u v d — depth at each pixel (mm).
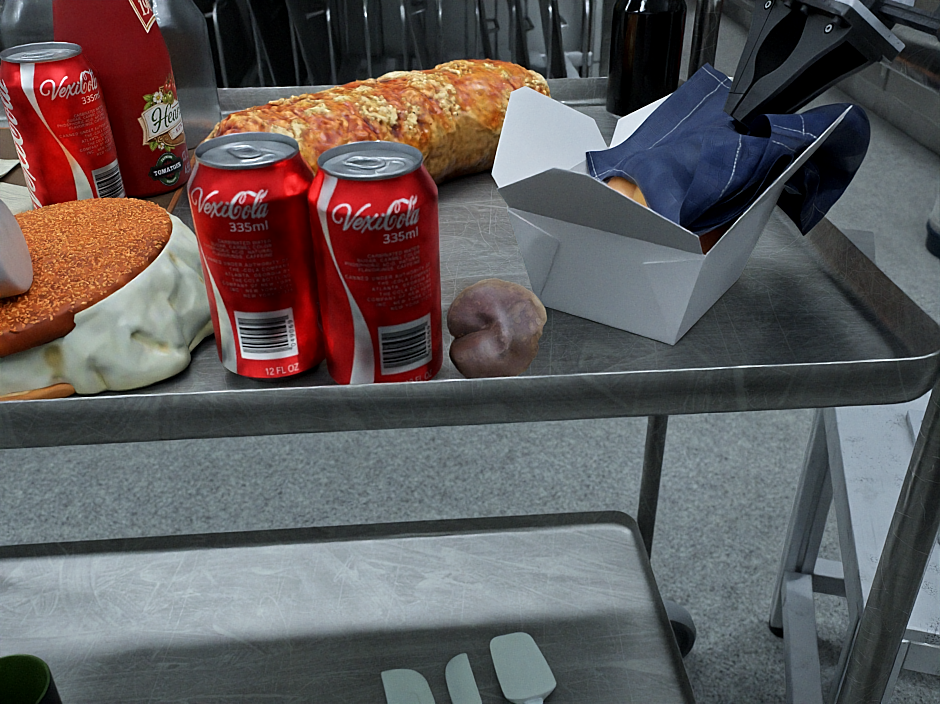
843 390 452
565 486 1676
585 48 1756
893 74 3202
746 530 1571
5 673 937
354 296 429
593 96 908
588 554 1169
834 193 572
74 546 1171
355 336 441
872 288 537
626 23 805
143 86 662
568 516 1203
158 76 670
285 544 1190
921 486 506
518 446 1782
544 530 1207
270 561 1166
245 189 420
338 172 418
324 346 483
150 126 676
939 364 457
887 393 455
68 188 616
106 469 1738
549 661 1025
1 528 1601
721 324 528
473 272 591
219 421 436
